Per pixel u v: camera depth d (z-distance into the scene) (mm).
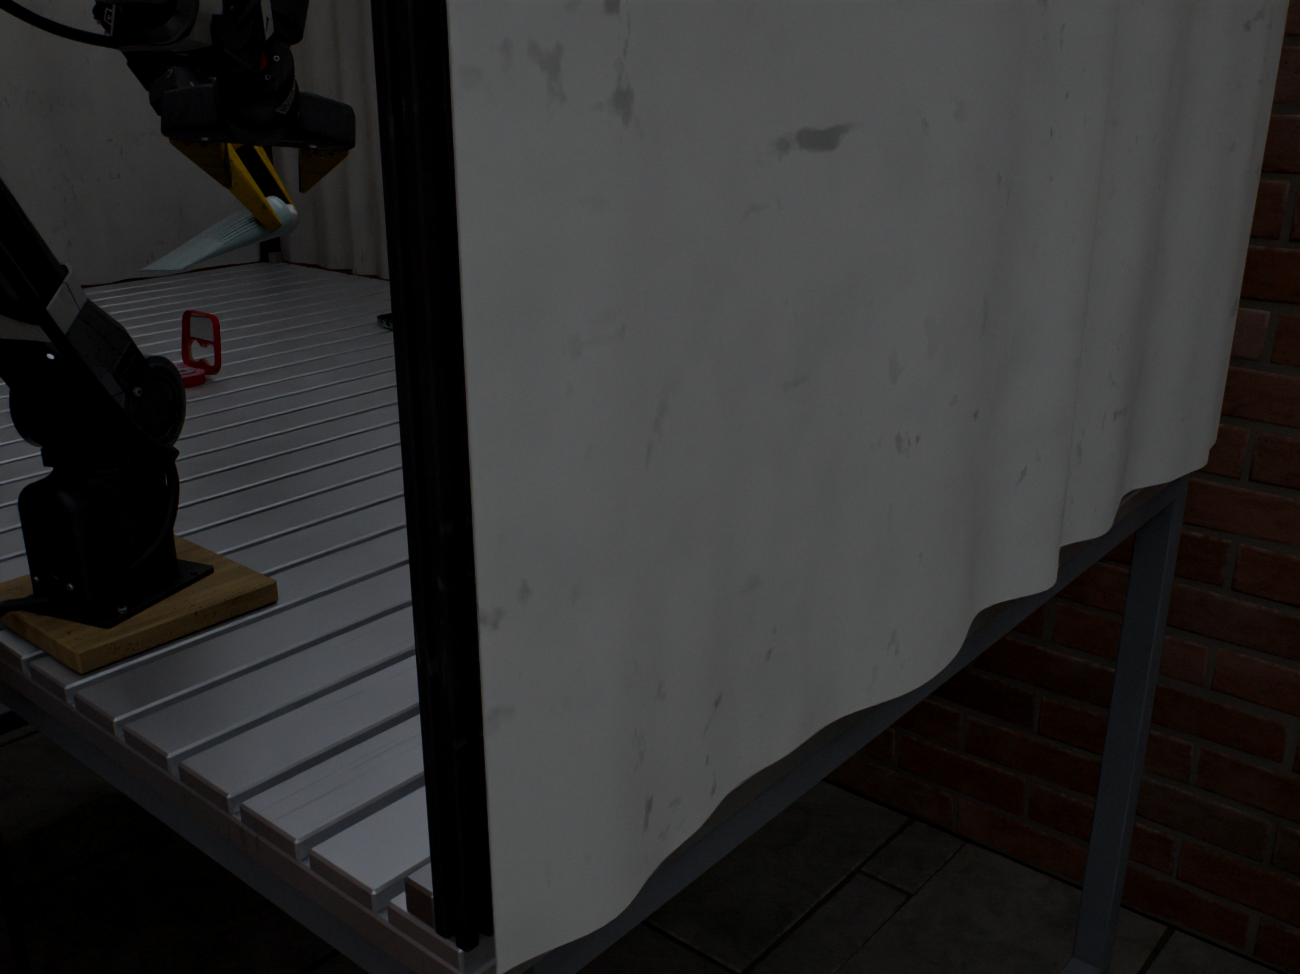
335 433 1167
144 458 752
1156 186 854
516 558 432
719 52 460
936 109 583
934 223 603
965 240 626
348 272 2631
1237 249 1014
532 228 400
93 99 1862
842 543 627
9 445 1133
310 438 1152
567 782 475
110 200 1920
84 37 756
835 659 650
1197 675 1638
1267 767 1609
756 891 1834
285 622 780
